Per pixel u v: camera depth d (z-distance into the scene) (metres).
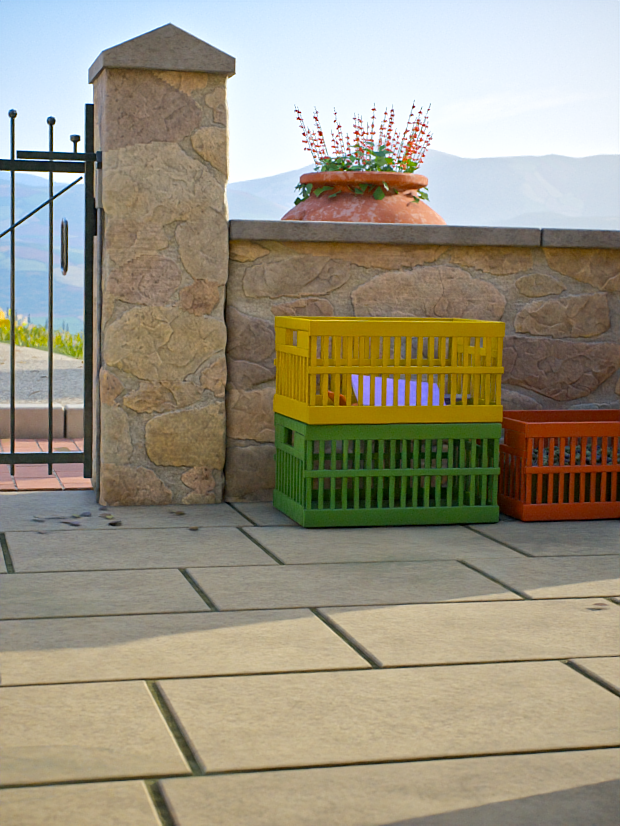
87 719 1.984
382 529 3.555
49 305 3.832
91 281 3.846
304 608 2.696
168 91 3.764
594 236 4.085
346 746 1.890
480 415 3.618
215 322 3.846
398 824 1.623
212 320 3.845
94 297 4.017
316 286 3.926
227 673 2.233
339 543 3.349
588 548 3.338
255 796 1.703
